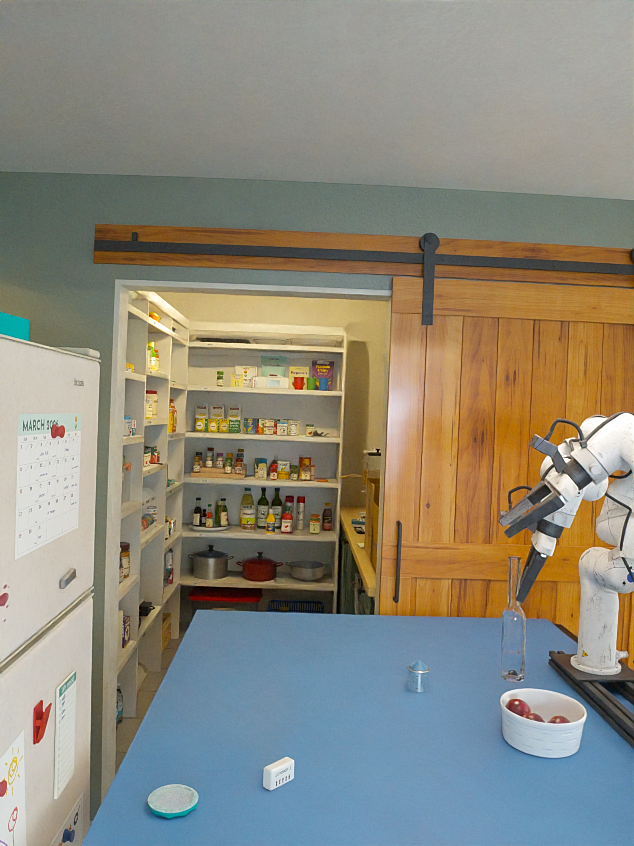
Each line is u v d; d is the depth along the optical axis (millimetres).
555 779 1233
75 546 1226
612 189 2347
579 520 2418
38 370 1022
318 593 4871
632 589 1596
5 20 1423
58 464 1123
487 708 1542
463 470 2407
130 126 1982
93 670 2429
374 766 1266
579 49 1460
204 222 2415
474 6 1325
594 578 1665
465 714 1507
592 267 2402
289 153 2158
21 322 1206
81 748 1288
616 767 1280
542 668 1806
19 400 956
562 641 2036
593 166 2144
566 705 1434
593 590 1681
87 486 1285
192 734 1365
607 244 2447
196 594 4598
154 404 3730
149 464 3602
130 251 2369
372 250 2413
